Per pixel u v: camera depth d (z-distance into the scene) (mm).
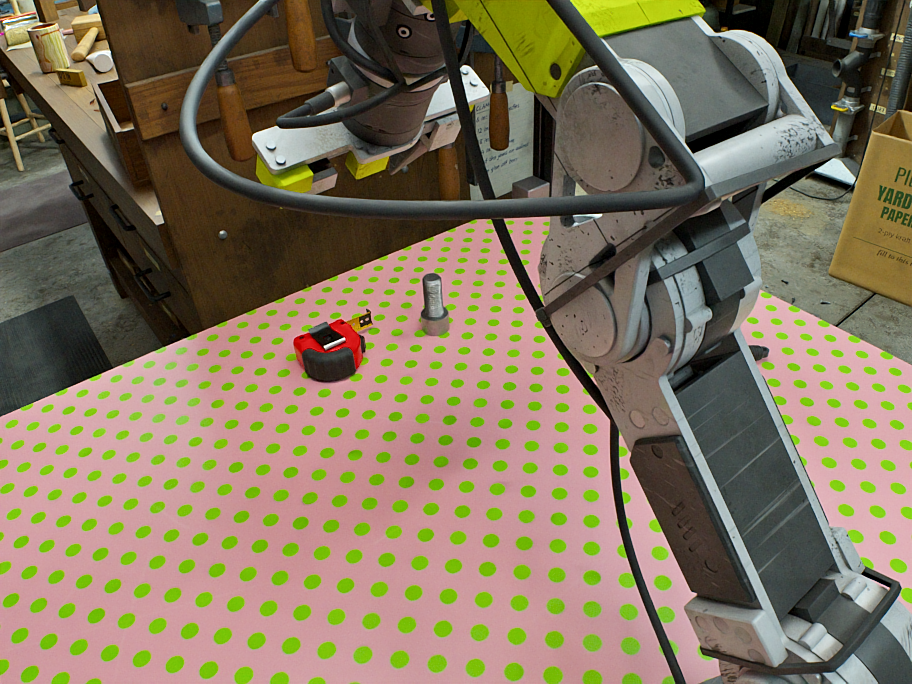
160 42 733
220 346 721
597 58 201
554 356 686
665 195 194
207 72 248
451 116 443
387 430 612
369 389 657
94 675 433
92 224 2150
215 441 608
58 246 2678
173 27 734
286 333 735
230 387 667
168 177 812
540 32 234
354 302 777
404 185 1052
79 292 2386
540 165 930
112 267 2259
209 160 213
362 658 441
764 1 4723
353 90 357
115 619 467
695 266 250
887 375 640
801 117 235
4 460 595
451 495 550
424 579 488
